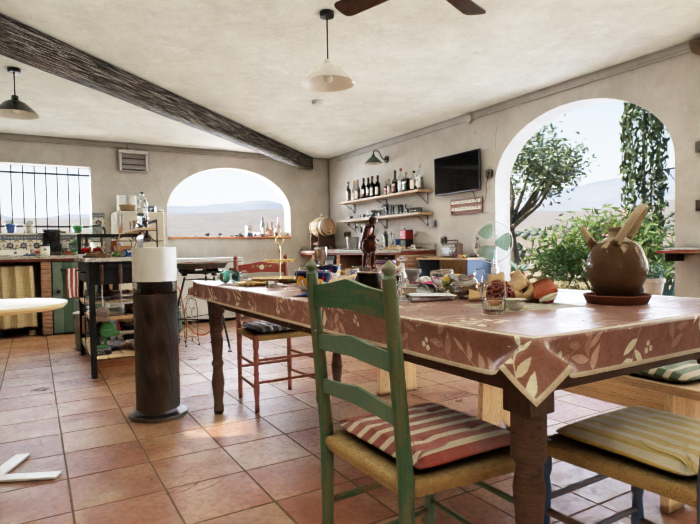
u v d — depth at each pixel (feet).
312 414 9.880
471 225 19.208
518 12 10.982
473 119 18.958
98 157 22.652
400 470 3.545
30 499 6.648
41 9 10.461
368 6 8.810
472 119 18.971
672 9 10.973
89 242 22.505
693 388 5.764
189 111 16.913
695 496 3.393
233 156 25.602
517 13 11.029
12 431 9.230
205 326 21.820
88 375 13.390
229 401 10.836
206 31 11.647
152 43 12.259
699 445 3.803
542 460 3.594
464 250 19.561
